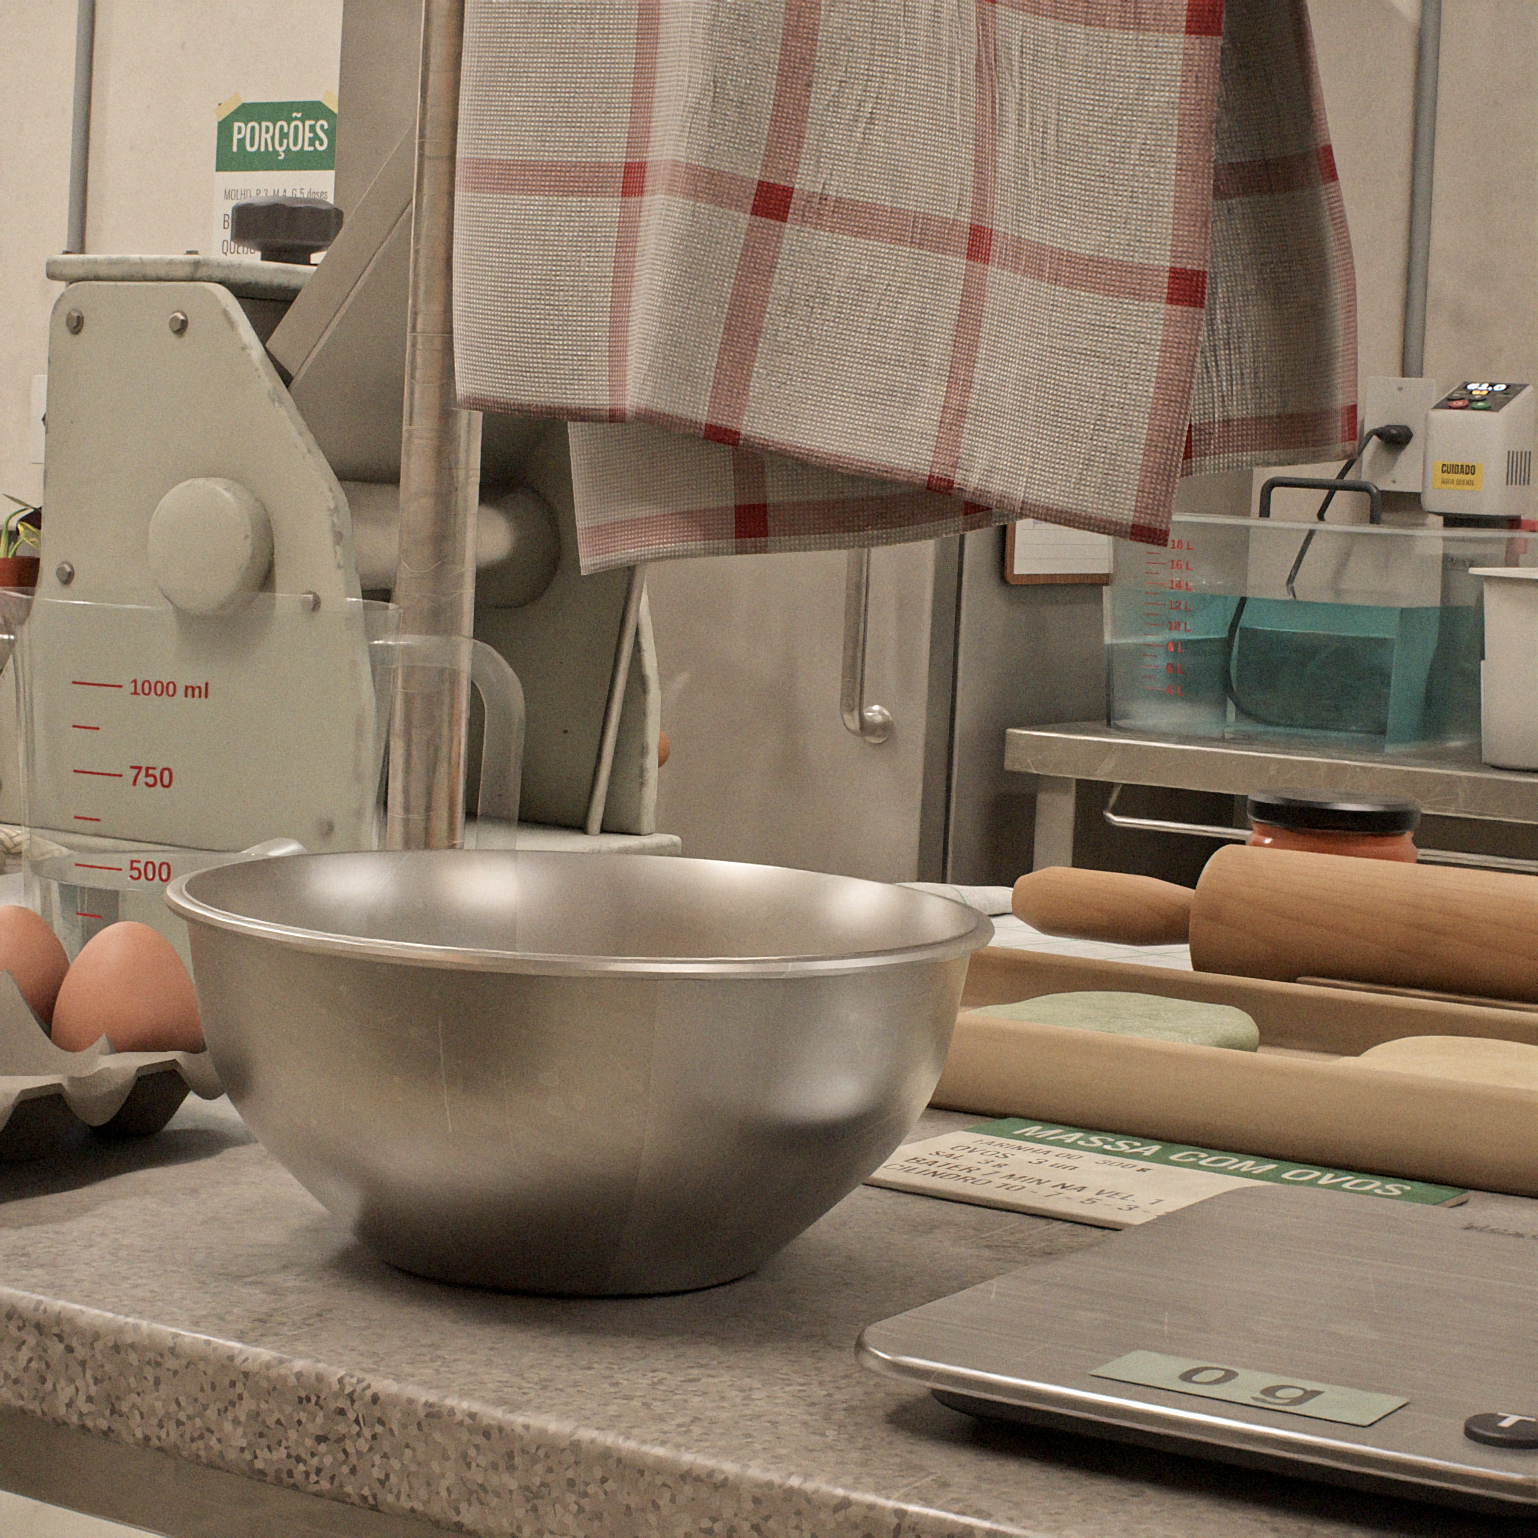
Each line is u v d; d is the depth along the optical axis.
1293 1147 1.006
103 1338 0.768
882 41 1.008
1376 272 3.618
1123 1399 0.676
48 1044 0.950
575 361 1.066
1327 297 0.973
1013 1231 0.902
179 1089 0.961
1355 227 3.627
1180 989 1.175
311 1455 0.738
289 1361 0.743
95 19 4.530
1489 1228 0.845
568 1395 0.725
